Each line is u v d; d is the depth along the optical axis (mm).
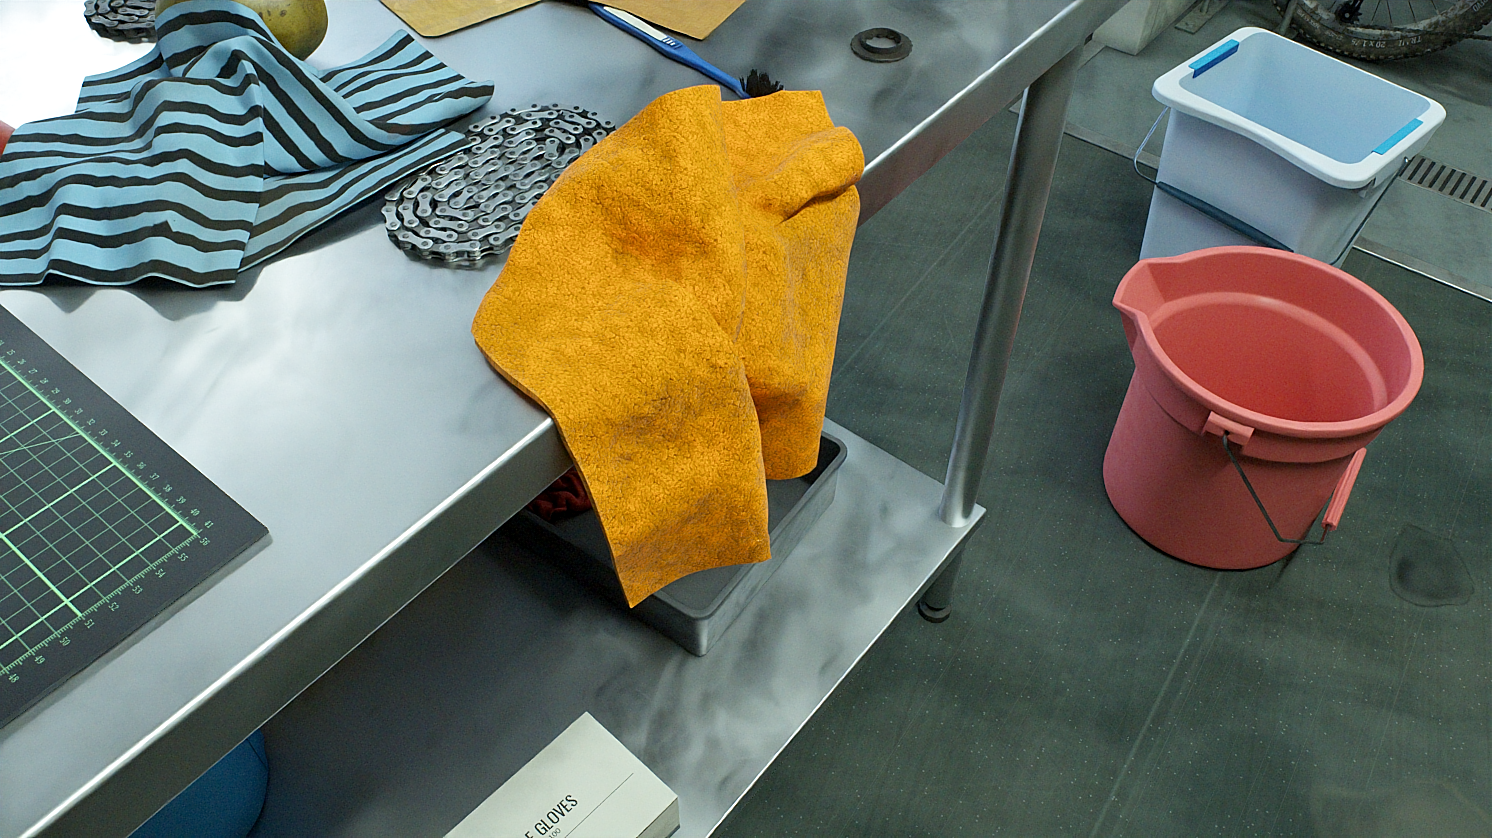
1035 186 967
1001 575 1500
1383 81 1688
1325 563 1514
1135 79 2319
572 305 558
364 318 561
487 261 591
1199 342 1573
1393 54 2312
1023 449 1648
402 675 1179
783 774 1313
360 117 668
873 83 707
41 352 540
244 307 567
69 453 497
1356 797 1296
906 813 1282
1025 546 1532
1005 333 1090
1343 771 1317
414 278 582
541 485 533
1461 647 1428
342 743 1128
